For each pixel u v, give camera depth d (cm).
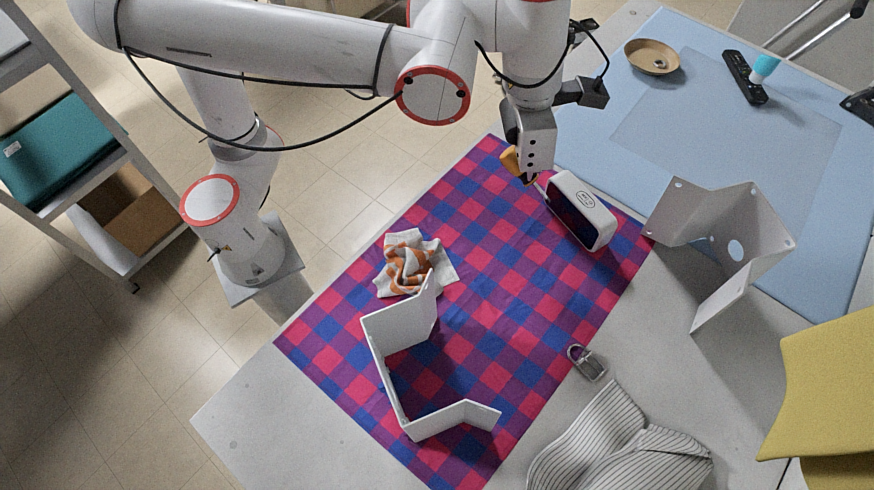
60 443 148.6
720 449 63.7
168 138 222.8
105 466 144.9
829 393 39.6
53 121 146.5
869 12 127.2
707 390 68.2
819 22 139.0
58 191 135.8
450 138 215.3
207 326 171.0
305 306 77.1
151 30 41.0
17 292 180.0
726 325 73.5
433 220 85.0
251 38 41.4
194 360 164.2
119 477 143.2
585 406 67.9
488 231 83.5
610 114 98.0
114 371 162.1
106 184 162.3
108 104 239.4
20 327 171.6
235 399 69.3
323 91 235.1
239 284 90.5
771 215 63.3
